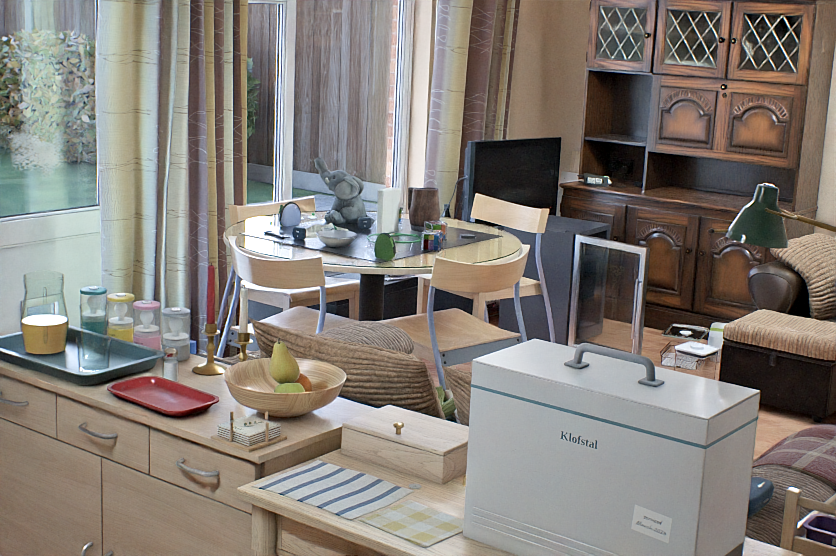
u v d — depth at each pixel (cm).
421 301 596.6
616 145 748.3
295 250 487.6
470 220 614.0
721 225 666.1
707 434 205.8
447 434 273.1
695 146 682.2
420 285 595.9
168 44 546.8
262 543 258.5
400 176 738.5
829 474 298.8
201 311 580.0
